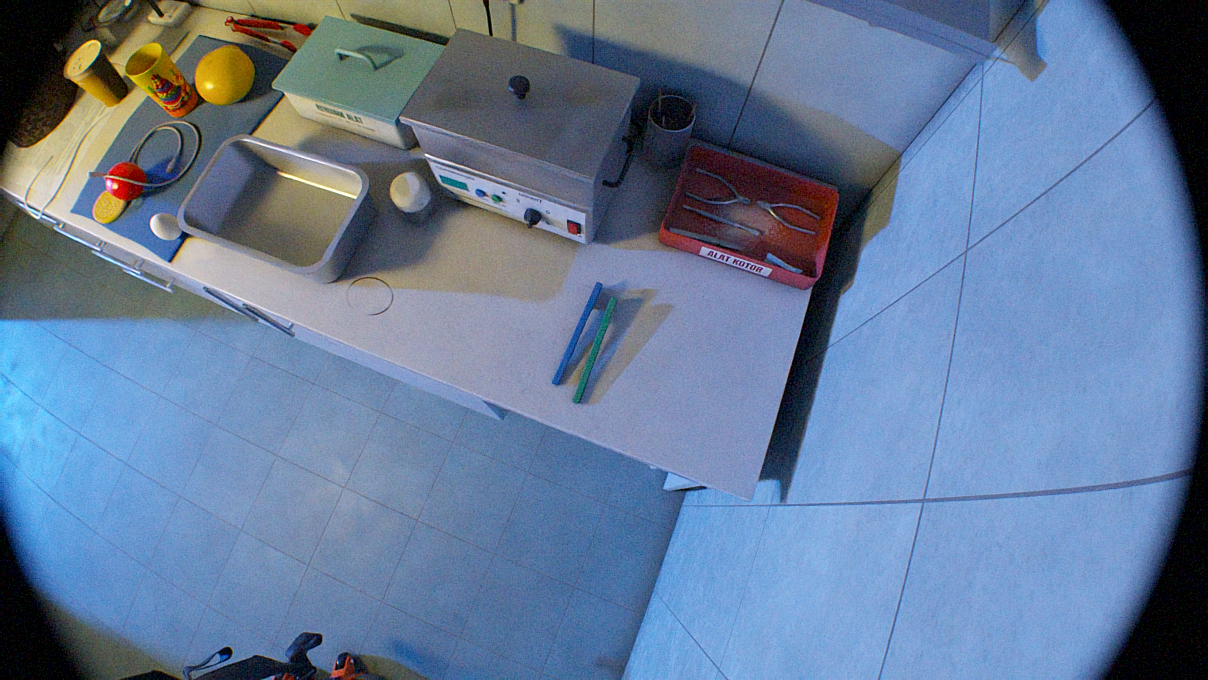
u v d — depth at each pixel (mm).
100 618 1426
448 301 816
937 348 489
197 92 946
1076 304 319
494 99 686
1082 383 293
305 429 1626
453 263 835
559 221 793
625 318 809
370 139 908
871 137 764
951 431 419
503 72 700
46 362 1682
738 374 783
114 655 1393
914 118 701
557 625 1464
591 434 755
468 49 713
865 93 698
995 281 427
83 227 859
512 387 775
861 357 668
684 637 980
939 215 578
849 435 618
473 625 1462
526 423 1637
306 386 1668
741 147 893
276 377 1676
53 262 1806
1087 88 357
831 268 944
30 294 1765
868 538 486
